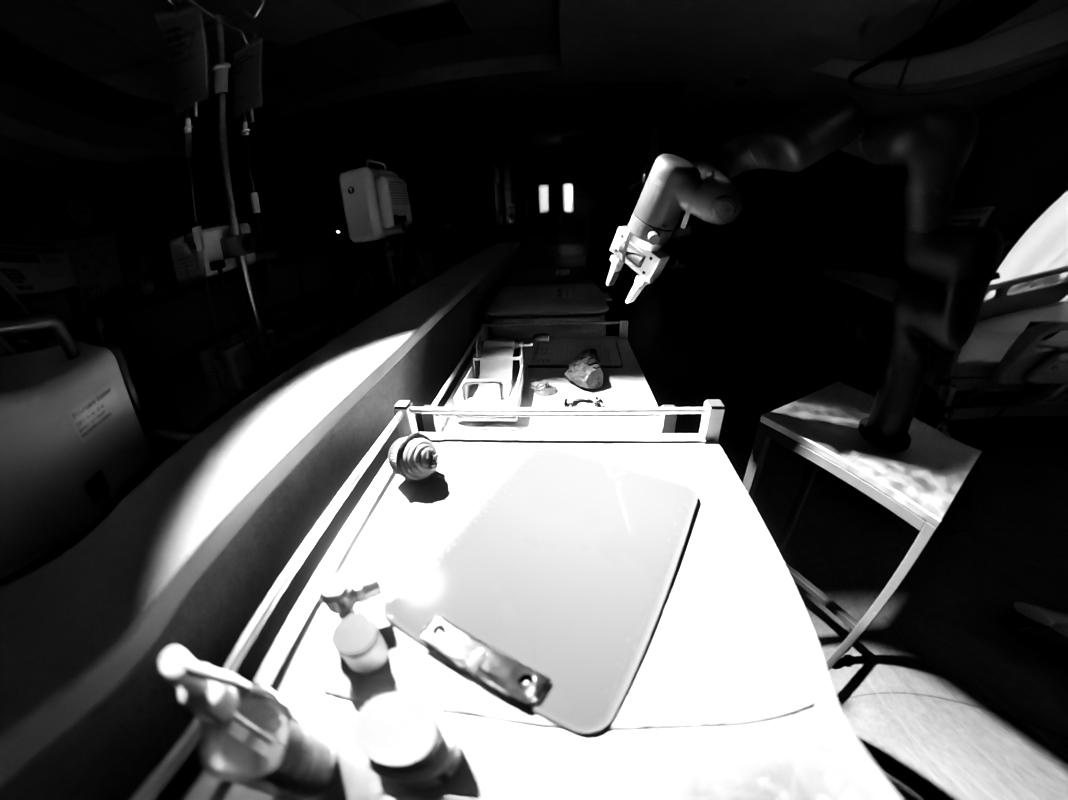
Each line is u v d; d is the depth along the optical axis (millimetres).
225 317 2216
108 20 1264
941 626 843
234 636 332
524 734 236
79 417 343
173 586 243
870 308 2071
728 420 2282
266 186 5588
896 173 3228
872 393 2210
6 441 267
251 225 5005
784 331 3755
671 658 279
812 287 5078
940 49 1822
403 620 326
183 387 1896
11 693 156
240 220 4853
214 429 471
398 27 2044
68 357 361
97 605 196
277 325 2736
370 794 181
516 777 204
